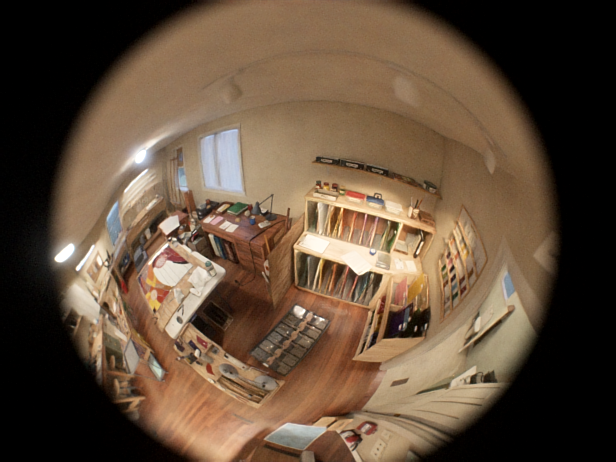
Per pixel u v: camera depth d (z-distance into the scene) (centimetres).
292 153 199.8
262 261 228.0
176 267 163.9
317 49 14.8
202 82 23.0
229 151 235.1
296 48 14.1
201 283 151.0
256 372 85.4
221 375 70.9
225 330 177.9
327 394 105.7
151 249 283.9
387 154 154.7
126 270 186.8
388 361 123.0
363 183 187.2
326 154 184.8
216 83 31.9
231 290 234.7
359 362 145.4
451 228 104.2
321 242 198.4
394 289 150.3
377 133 145.2
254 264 236.0
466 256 64.6
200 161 269.2
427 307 106.1
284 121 176.2
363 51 9.0
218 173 272.9
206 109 90.6
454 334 110.7
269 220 246.8
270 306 218.8
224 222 243.9
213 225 237.6
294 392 110.3
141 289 113.8
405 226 188.6
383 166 165.0
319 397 101.6
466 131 18.9
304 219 207.2
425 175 144.5
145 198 284.5
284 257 183.6
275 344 160.5
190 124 141.9
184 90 19.1
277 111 169.6
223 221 246.1
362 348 155.8
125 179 141.9
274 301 200.2
